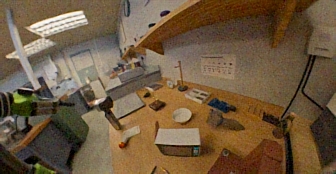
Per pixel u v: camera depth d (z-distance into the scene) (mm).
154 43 631
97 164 681
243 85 326
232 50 303
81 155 754
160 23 272
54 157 371
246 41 238
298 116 132
